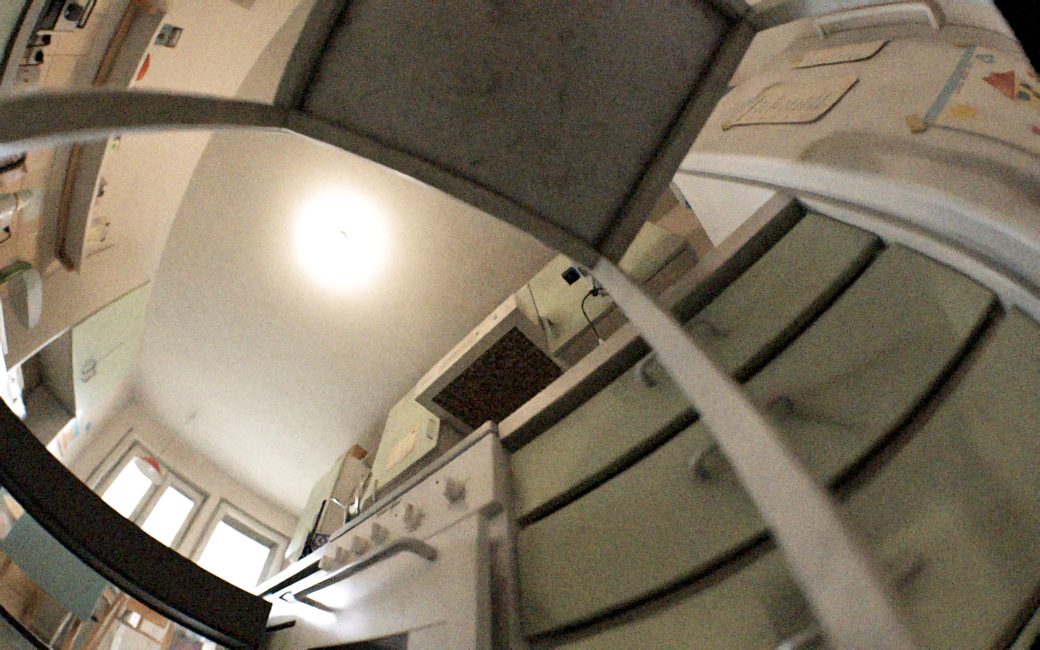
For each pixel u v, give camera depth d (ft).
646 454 1.223
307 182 5.421
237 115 0.714
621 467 1.253
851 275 0.811
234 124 0.725
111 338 4.020
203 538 7.690
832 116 0.858
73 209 2.501
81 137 0.304
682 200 3.201
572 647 0.796
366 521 2.127
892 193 0.567
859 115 0.728
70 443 5.024
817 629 0.352
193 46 2.706
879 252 0.753
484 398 4.506
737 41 0.790
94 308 3.286
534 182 1.191
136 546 1.817
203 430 8.561
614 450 1.214
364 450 8.255
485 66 0.969
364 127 1.065
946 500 0.305
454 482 1.597
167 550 2.028
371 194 5.624
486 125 1.082
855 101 0.765
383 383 7.665
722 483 0.818
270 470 9.340
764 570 0.581
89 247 3.397
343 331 6.989
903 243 0.630
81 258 2.876
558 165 1.157
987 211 0.254
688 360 0.663
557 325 3.892
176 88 3.065
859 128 0.712
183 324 6.748
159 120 0.461
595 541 1.015
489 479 1.485
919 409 0.532
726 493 0.790
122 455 7.101
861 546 0.245
